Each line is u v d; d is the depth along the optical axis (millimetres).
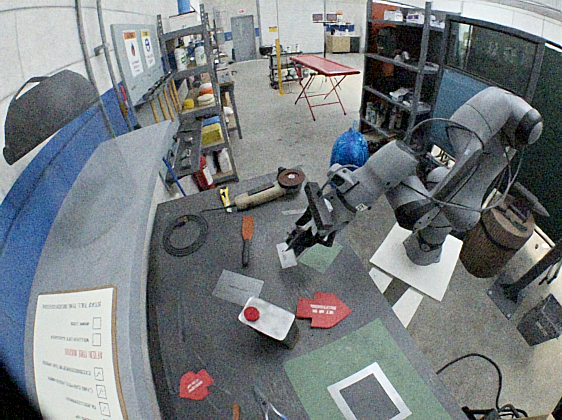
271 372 404
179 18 1333
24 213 161
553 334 550
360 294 592
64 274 174
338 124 3479
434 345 1003
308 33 9104
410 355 420
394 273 770
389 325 503
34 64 185
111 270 208
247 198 858
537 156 1249
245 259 667
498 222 1133
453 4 5826
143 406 84
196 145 1397
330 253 715
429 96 1950
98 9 400
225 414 285
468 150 407
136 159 437
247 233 775
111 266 213
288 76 5054
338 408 320
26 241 149
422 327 1127
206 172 1894
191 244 723
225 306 554
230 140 2920
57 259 189
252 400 332
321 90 4921
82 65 411
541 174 1234
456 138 435
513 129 411
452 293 1288
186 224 808
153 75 1143
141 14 917
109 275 201
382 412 296
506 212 1145
